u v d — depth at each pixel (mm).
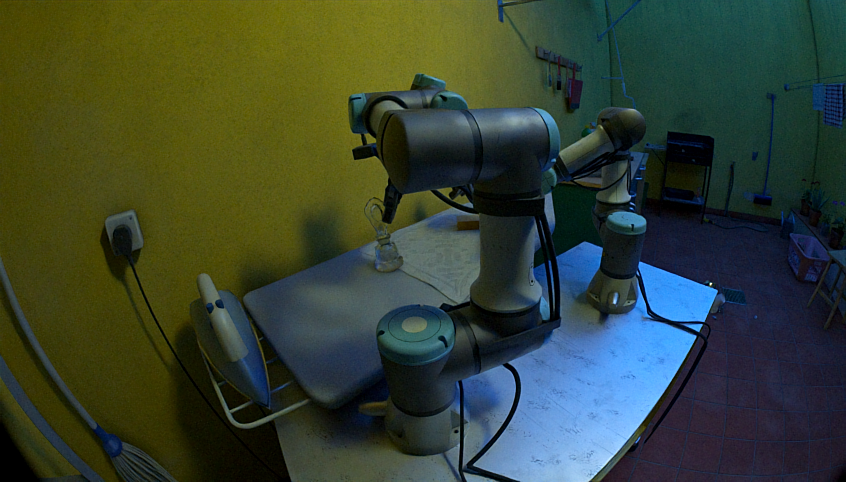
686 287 597
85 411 191
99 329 311
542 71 1677
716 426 646
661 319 508
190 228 502
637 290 575
